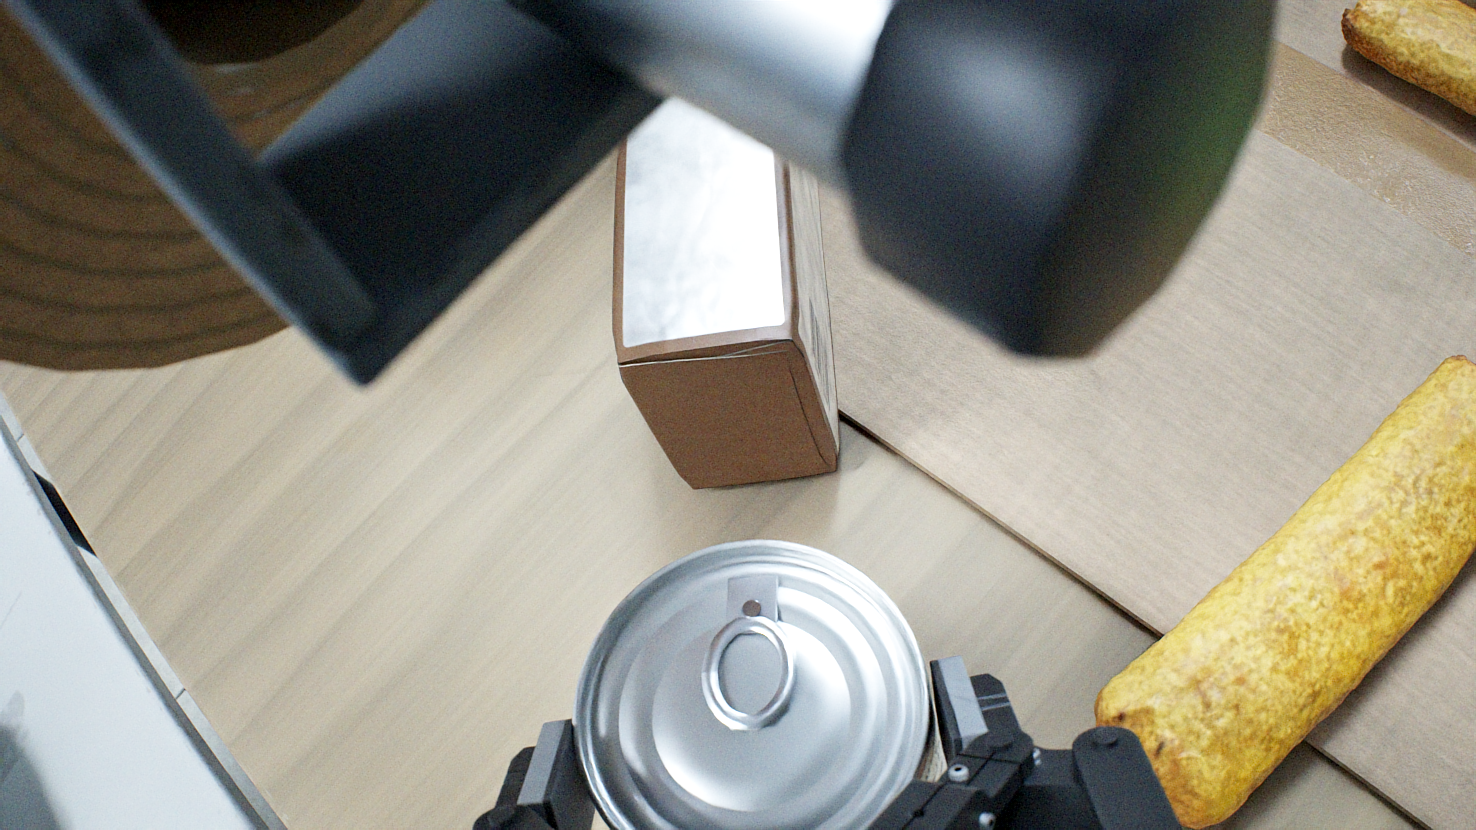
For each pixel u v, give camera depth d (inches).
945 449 15.06
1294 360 14.49
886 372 15.73
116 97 2.29
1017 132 2.13
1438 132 15.47
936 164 2.27
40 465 66.45
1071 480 14.50
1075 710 13.40
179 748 22.81
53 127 4.90
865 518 15.06
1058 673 13.64
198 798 22.21
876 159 2.36
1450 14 15.08
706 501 15.65
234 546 17.01
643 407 13.54
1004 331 2.45
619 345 12.81
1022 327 2.40
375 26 6.00
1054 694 13.54
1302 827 12.12
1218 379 14.63
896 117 2.30
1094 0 2.07
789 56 2.54
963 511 14.81
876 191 2.39
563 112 3.48
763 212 13.12
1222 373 14.65
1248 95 2.53
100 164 5.22
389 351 3.37
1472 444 12.33
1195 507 13.97
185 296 6.06
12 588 25.73
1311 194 15.49
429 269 3.33
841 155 2.44
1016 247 2.21
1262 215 15.52
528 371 17.19
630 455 16.20
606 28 2.97
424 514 16.51
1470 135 15.32
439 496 16.59
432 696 15.25
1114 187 2.20
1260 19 2.32
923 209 2.33
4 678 24.62
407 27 3.85
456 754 14.82
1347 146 15.71
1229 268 15.28
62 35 2.10
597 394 16.75
